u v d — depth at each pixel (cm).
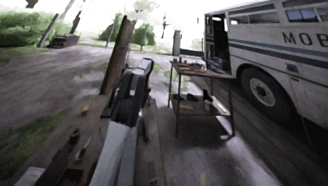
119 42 105.4
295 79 152.8
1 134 95.1
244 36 244.5
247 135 136.7
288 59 164.6
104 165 20.5
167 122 136.1
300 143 138.0
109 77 93.2
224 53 352.0
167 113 150.8
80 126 48.7
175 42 539.1
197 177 88.3
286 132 152.5
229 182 88.5
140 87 31.5
